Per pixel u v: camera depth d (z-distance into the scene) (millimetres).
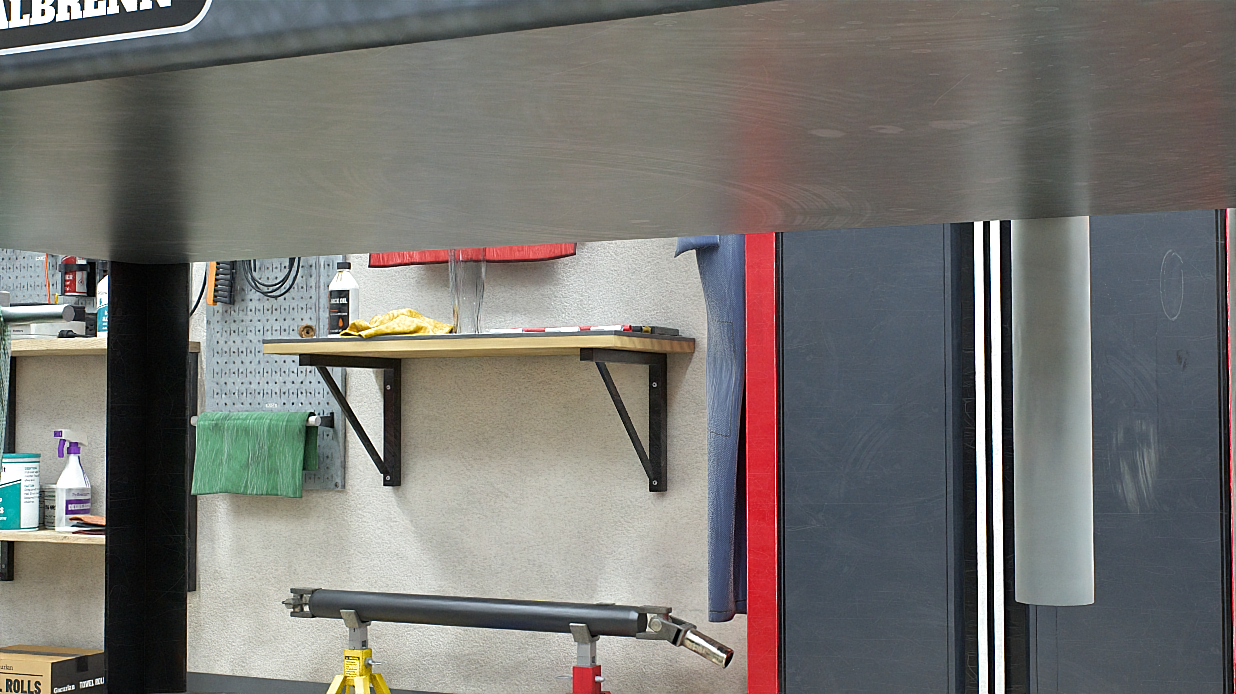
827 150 558
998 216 747
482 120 499
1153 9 363
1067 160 581
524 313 3791
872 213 735
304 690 4016
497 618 3485
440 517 3870
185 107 477
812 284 2999
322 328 4010
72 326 4162
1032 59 415
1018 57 412
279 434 3949
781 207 712
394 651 3912
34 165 588
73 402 4370
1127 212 733
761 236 3043
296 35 404
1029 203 701
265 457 3962
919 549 2897
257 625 4087
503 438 3804
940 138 534
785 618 2999
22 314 943
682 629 3301
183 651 967
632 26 378
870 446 2942
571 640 3711
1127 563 2745
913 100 469
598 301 3710
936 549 2884
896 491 2919
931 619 2884
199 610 4167
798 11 365
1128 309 2758
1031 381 765
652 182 634
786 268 3022
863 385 2951
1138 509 2740
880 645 2922
